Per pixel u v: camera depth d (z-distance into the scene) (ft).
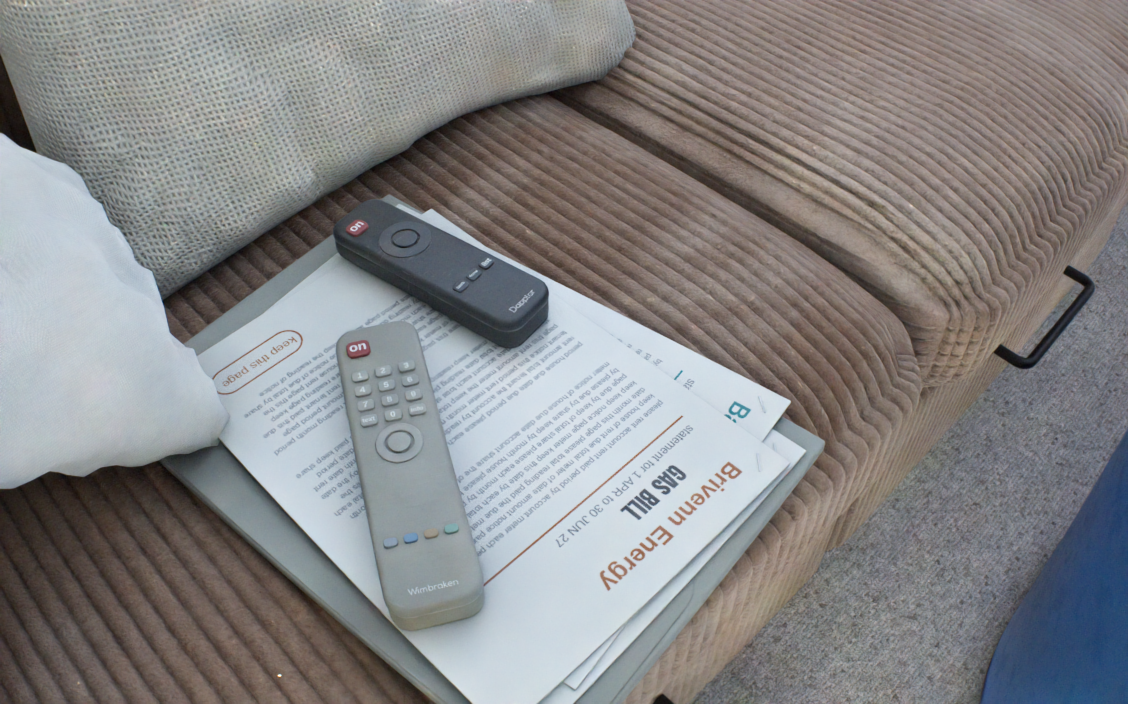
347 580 1.621
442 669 1.494
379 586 1.592
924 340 2.335
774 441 1.789
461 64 2.305
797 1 2.963
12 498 1.761
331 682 1.562
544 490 1.713
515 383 1.873
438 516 1.593
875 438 2.040
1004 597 3.182
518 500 1.700
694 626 1.807
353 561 1.623
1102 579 2.055
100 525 1.739
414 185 2.362
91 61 1.817
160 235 1.997
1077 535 2.368
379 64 2.165
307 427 1.810
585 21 2.588
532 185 2.355
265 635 1.599
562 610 1.560
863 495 2.913
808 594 3.229
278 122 2.060
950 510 3.428
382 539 1.565
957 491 3.482
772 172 2.495
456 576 1.520
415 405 1.739
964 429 3.670
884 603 3.193
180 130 1.943
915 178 2.387
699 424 1.802
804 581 2.966
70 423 1.334
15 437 1.226
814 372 2.029
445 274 1.963
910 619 3.148
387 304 2.017
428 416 1.729
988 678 2.877
